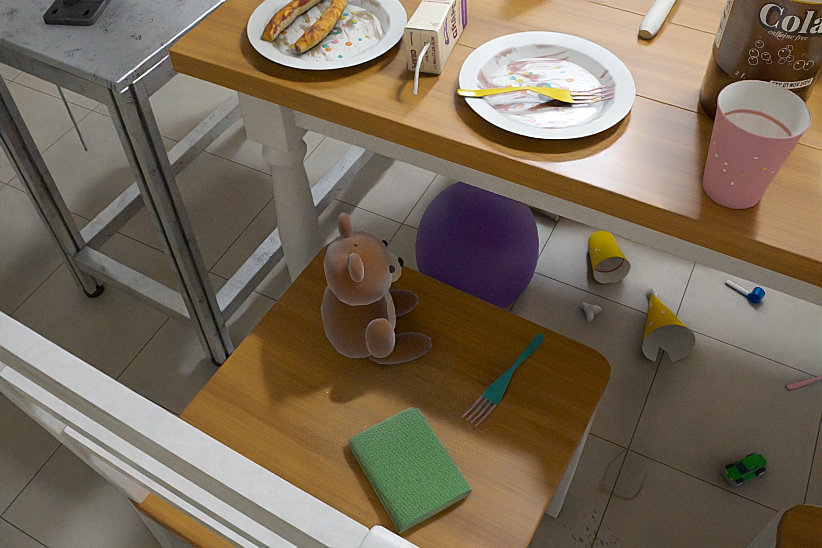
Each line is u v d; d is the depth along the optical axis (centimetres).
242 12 90.0
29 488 131.6
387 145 89.8
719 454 133.9
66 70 98.8
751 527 125.4
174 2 106.2
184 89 202.3
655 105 78.0
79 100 200.4
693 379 143.7
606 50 81.6
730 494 129.1
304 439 87.2
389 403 90.0
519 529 80.2
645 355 145.5
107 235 153.9
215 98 199.6
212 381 92.2
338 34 86.5
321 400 90.4
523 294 157.2
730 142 63.2
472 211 139.1
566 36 83.3
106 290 159.4
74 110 197.7
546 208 84.9
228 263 163.6
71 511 128.9
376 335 84.3
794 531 79.3
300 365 93.5
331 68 80.2
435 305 99.0
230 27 88.1
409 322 97.4
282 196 104.8
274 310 98.9
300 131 96.9
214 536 80.1
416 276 102.1
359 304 83.9
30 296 158.7
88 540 125.7
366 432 85.0
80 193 178.0
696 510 127.5
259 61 83.7
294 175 102.3
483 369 92.8
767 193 69.8
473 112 77.6
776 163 63.5
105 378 39.5
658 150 73.6
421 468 82.1
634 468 132.6
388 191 176.7
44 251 166.7
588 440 136.2
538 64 82.3
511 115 76.9
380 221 170.7
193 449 36.9
